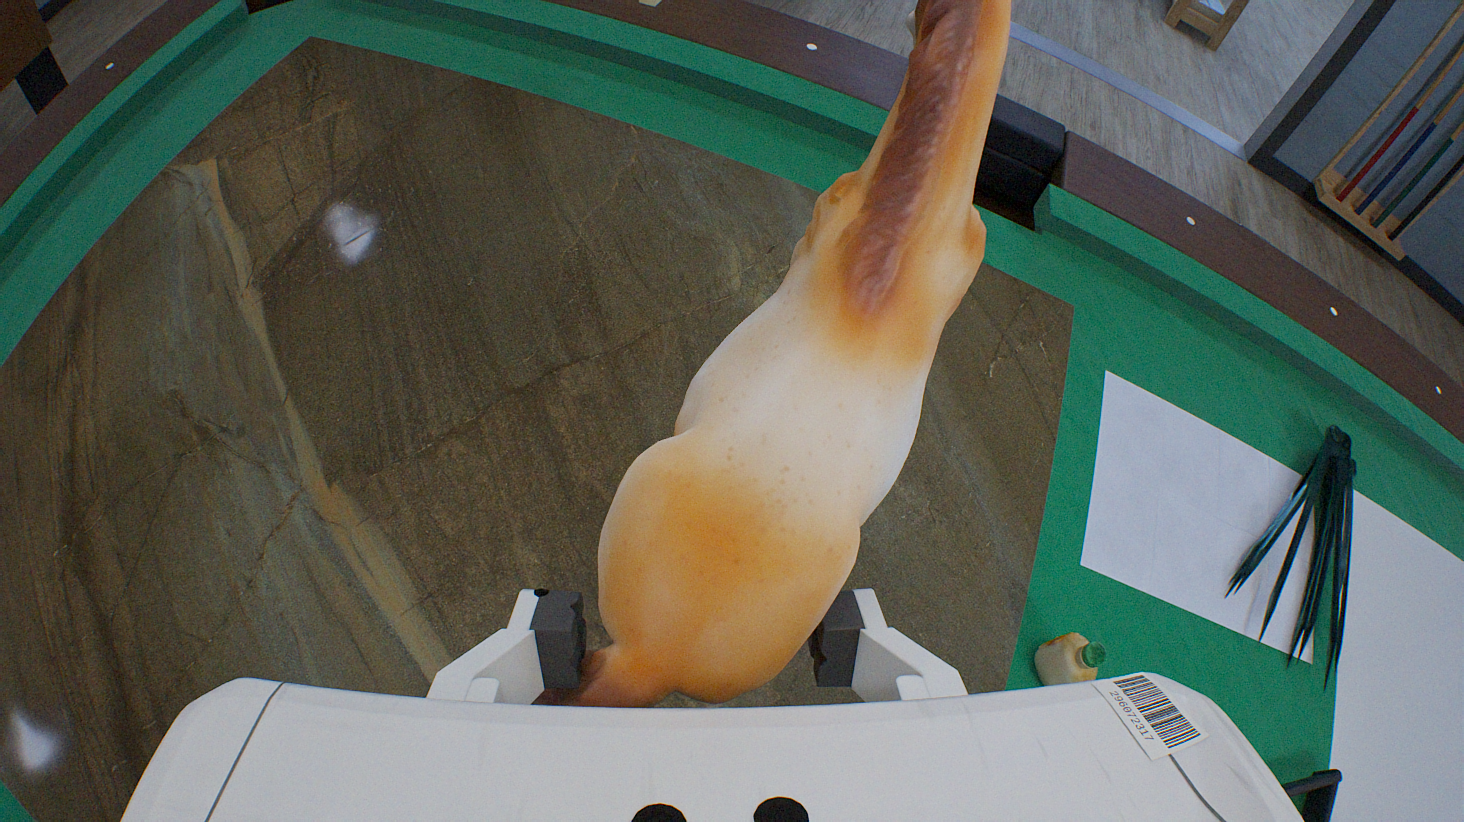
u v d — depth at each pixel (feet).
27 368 1.501
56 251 1.701
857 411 0.440
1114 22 8.584
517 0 2.331
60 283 1.652
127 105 1.932
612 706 0.457
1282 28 10.873
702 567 0.415
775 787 0.324
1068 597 1.696
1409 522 2.027
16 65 2.928
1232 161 7.388
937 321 0.461
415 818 0.287
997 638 1.619
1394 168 6.089
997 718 0.366
